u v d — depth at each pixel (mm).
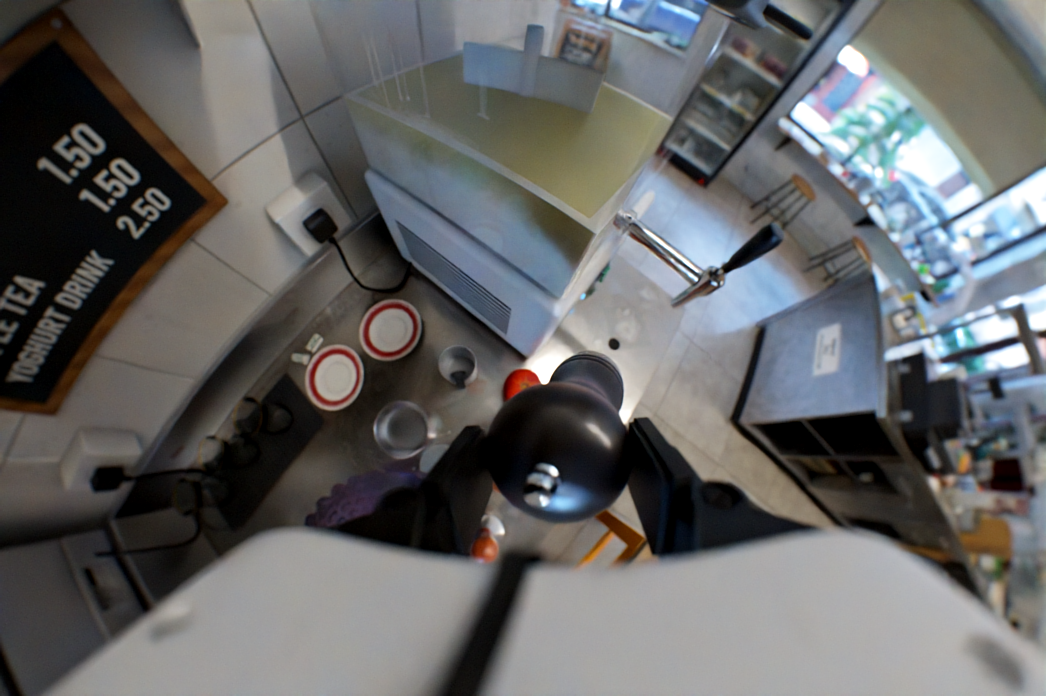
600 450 74
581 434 76
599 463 73
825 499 1077
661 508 55
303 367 410
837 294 1037
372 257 488
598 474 73
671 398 1398
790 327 1306
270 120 200
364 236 435
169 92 101
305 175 284
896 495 621
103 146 74
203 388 286
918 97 670
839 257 1909
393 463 379
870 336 734
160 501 252
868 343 731
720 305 1677
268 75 165
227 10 94
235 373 336
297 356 404
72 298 92
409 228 339
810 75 1135
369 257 481
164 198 144
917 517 545
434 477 64
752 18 62
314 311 437
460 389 339
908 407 527
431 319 472
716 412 1395
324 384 401
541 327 303
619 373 179
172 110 112
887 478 712
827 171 1413
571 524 1117
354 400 405
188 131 136
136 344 177
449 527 62
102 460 132
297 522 317
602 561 1057
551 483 68
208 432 324
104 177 86
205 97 130
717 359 1522
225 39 110
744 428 1341
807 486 1151
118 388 165
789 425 1264
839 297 1013
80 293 99
